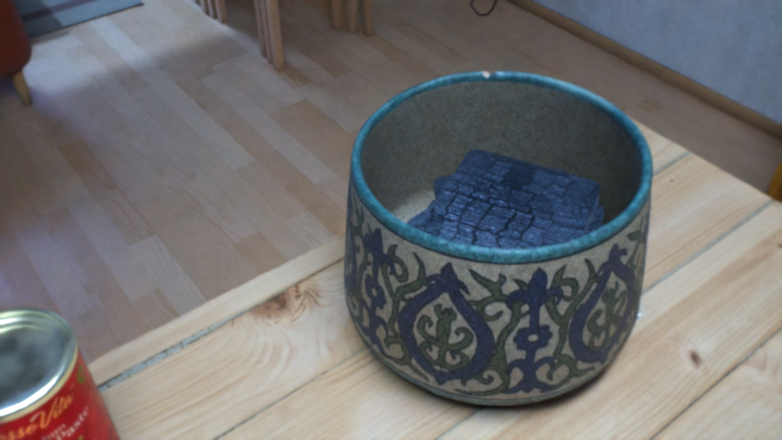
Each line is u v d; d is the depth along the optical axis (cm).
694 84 208.8
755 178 183.8
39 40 236.4
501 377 44.7
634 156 46.7
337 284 57.7
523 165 51.4
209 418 49.0
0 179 185.1
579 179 50.2
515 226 47.0
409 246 41.3
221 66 224.1
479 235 46.5
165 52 230.4
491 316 41.8
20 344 39.9
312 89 214.5
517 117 54.5
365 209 43.6
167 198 179.5
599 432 48.0
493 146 57.2
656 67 216.7
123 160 190.5
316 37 236.8
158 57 228.2
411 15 247.3
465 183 50.1
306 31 239.7
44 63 226.0
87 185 183.2
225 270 161.7
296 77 219.3
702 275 58.2
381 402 49.8
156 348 53.2
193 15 248.2
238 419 48.9
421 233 40.5
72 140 197.0
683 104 207.8
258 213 175.3
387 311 45.6
